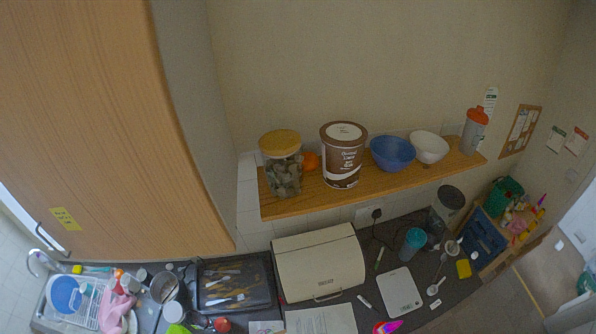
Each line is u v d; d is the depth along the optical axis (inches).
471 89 25.19
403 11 16.74
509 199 38.12
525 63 22.84
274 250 30.73
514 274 49.20
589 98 16.46
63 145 6.23
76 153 6.89
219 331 23.89
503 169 47.34
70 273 26.59
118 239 11.79
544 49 20.52
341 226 33.60
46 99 4.42
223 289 31.47
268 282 32.29
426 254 34.13
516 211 43.00
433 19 17.45
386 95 23.58
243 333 25.38
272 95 20.90
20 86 3.06
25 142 4.66
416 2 15.98
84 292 21.36
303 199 21.32
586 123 19.22
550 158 34.80
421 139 26.39
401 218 41.86
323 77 20.78
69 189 7.86
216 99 17.10
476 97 26.44
